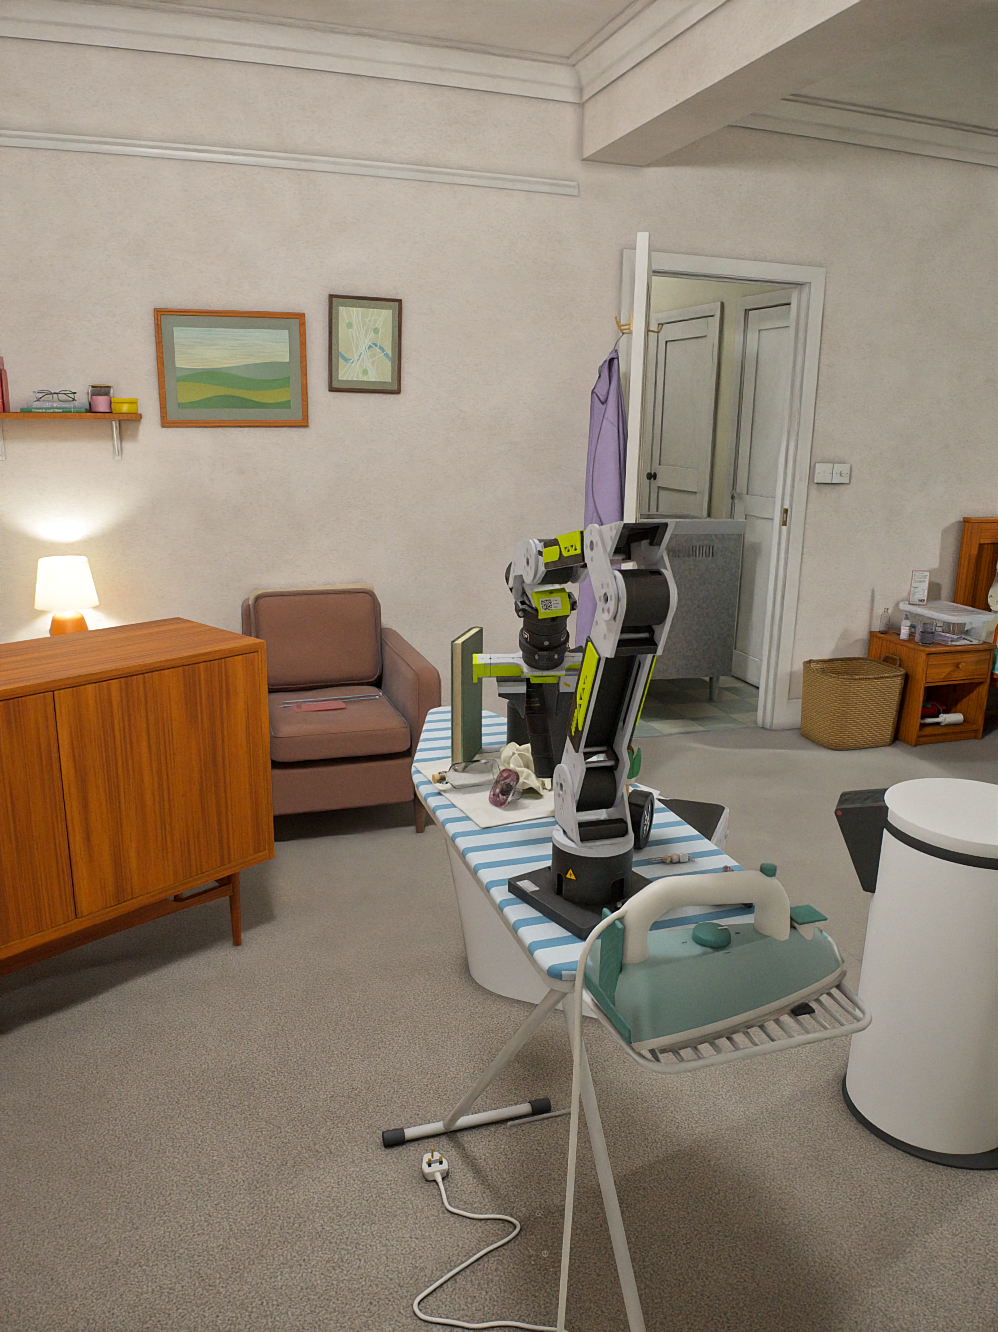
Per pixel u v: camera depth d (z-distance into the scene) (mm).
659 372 6173
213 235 3365
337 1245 1688
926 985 1851
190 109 3246
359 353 3609
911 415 4482
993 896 1763
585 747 1125
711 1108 2058
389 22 3210
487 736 1734
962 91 3695
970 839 1758
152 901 2366
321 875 3076
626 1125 2003
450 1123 1917
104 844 2243
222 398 3493
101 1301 1557
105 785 2219
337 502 3729
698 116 3125
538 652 1252
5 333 3230
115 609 3559
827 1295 1601
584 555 1035
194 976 2502
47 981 2456
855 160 4083
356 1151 1914
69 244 3228
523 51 3448
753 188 3966
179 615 3639
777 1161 1907
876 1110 1975
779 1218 1765
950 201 4280
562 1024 2342
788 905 958
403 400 3717
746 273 4035
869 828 1946
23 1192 1776
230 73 3258
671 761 4179
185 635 2524
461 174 3567
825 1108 2060
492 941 2410
